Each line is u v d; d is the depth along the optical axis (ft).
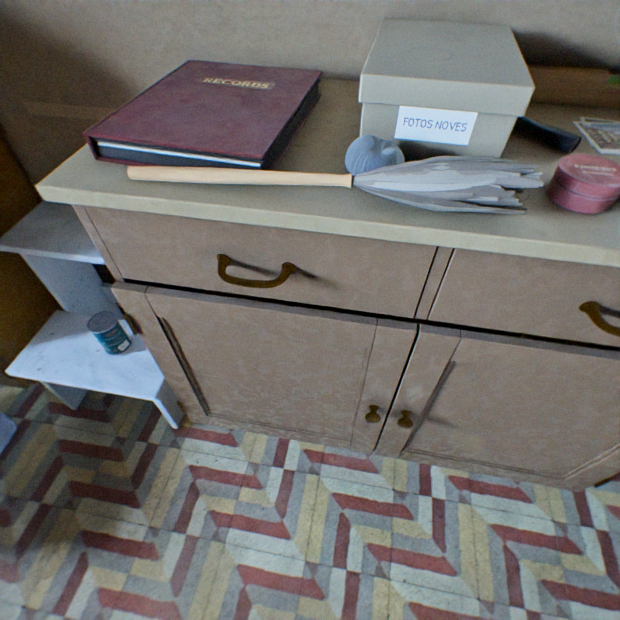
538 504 3.149
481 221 1.317
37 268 3.022
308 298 1.844
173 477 3.289
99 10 2.192
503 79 1.351
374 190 1.322
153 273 1.916
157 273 1.910
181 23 2.166
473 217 1.332
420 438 2.764
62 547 2.951
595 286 1.473
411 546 2.953
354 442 3.000
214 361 2.440
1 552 2.929
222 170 1.397
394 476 3.293
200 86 1.817
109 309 3.973
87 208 1.653
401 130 1.522
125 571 2.849
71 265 3.368
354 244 1.534
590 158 1.375
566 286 1.499
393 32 1.740
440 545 2.958
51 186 1.463
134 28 2.230
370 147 1.427
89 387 2.954
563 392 1.996
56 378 2.983
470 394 2.180
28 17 2.290
